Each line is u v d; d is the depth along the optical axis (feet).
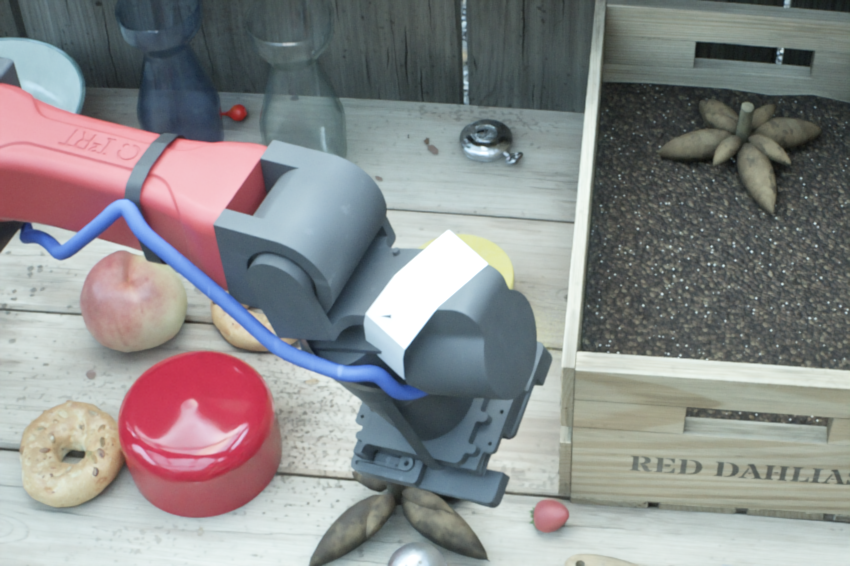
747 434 3.598
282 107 4.272
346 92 4.852
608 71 4.358
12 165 2.682
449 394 2.736
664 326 3.873
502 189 4.464
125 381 4.035
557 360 4.104
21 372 4.046
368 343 2.718
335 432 3.955
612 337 3.832
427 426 2.977
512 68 4.720
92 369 4.051
